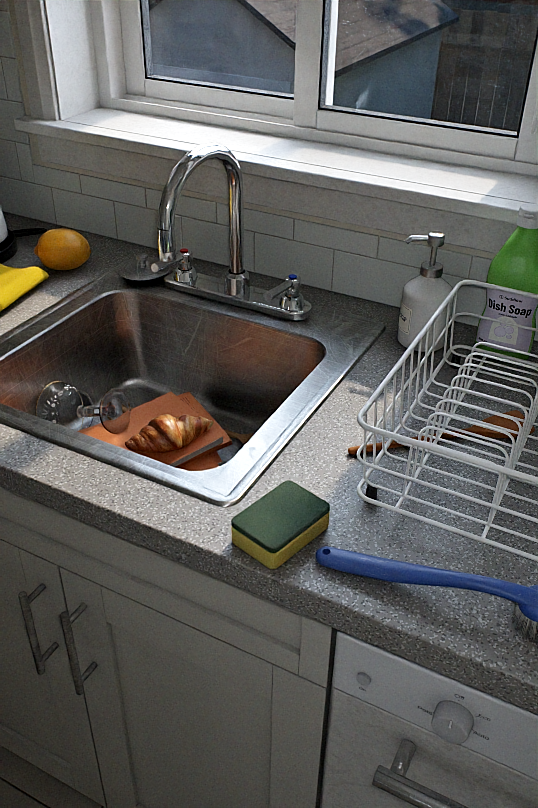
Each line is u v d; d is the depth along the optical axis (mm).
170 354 1342
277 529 799
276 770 1038
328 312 1257
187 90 1453
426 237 1094
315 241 1292
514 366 1132
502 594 726
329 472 926
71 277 1358
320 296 1310
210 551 816
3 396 1149
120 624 1041
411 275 1239
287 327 1215
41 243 1340
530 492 901
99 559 999
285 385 1253
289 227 1303
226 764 1114
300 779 1020
